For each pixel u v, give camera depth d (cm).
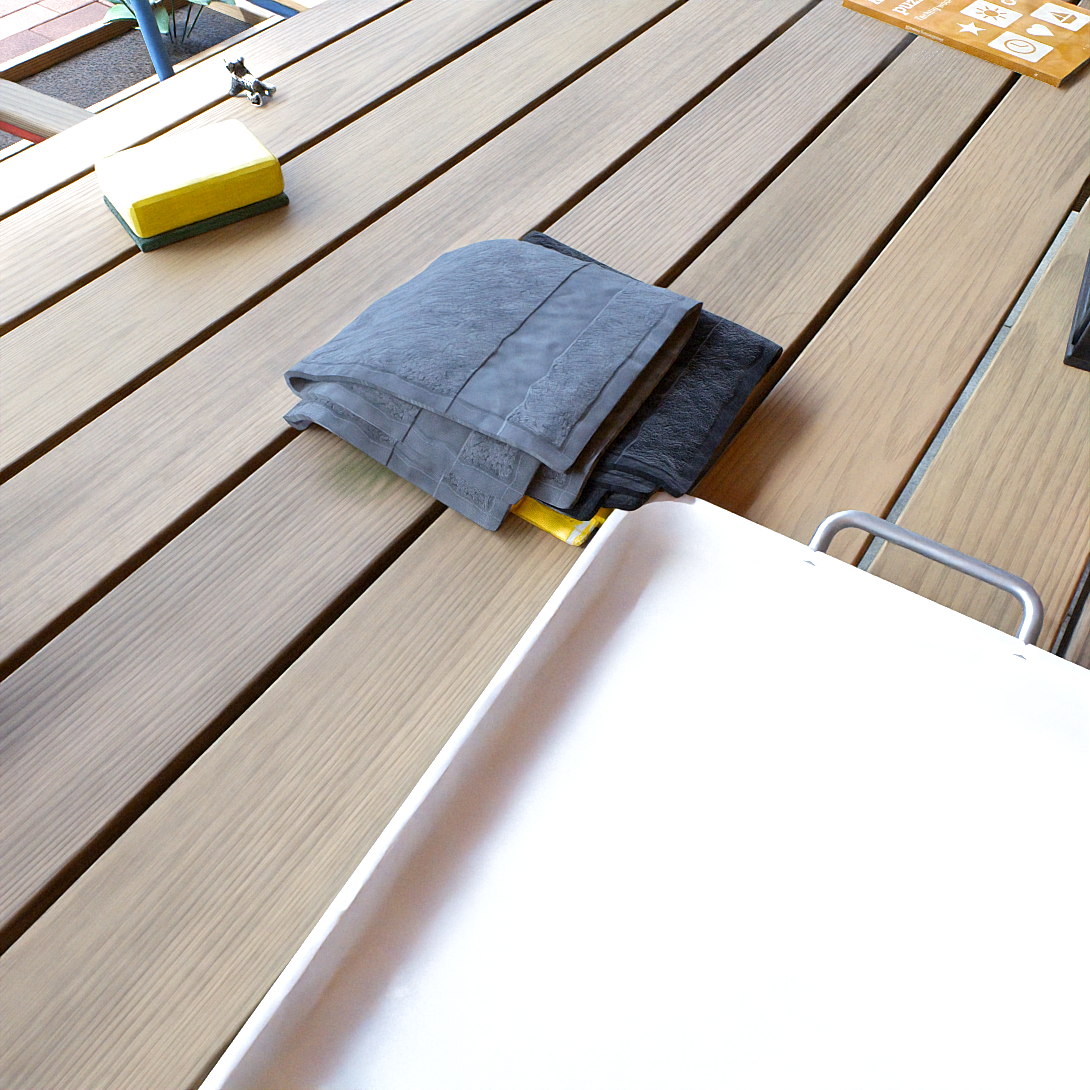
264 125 73.3
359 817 40.0
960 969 36.9
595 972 36.4
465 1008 35.4
